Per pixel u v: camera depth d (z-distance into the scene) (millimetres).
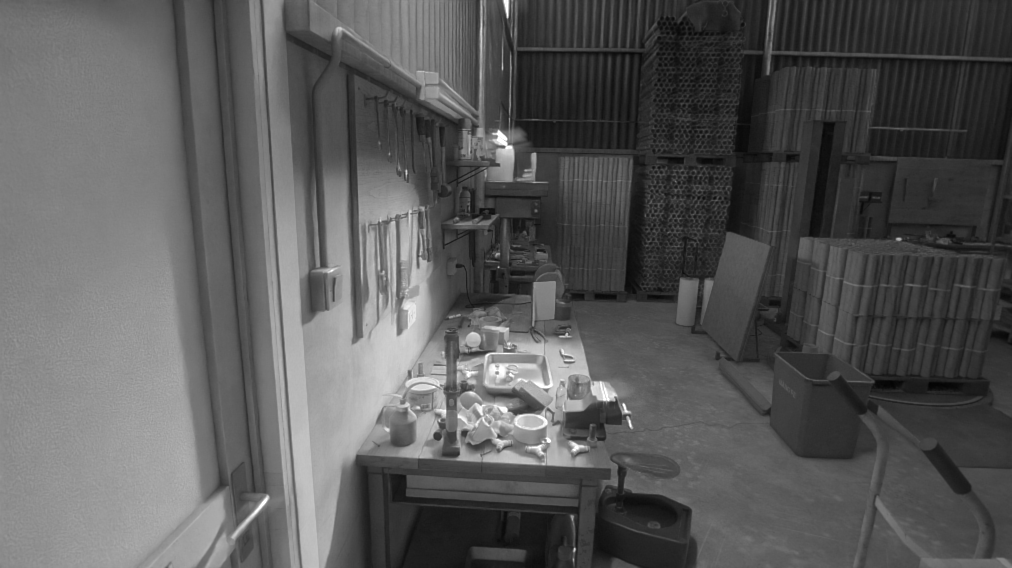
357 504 1509
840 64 7144
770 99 6548
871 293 3805
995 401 3950
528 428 1550
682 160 6895
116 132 694
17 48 551
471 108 2685
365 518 1586
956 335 3828
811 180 5353
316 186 1136
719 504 2678
